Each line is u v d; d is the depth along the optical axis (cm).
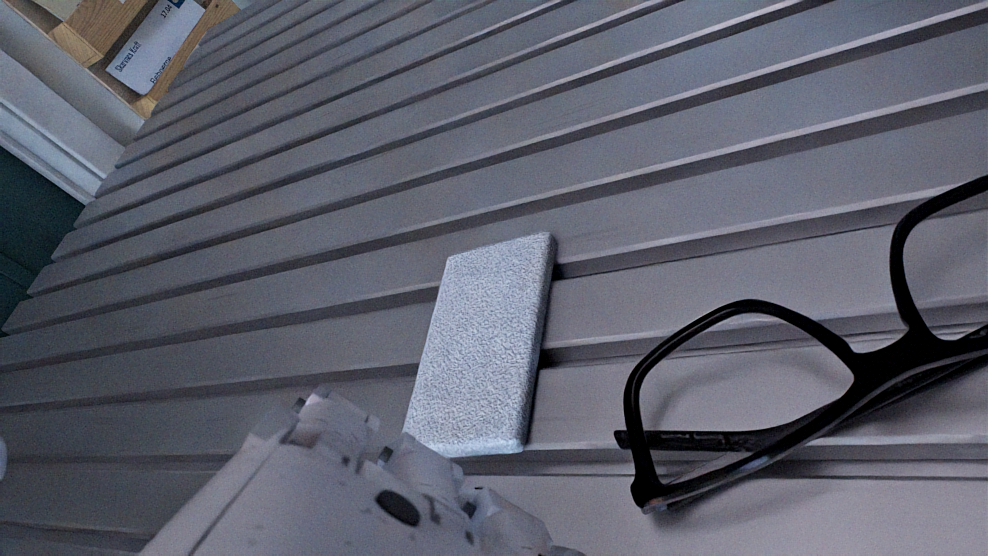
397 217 35.3
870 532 16.2
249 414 32.5
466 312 26.9
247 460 7.8
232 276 42.3
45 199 101.4
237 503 6.4
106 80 104.1
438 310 27.9
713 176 25.2
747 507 18.0
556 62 35.5
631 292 24.2
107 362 44.1
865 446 17.6
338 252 37.3
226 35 75.2
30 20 96.4
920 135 21.5
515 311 25.4
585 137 31.8
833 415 16.1
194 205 51.6
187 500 31.3
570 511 20.7
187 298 43.2
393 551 6.7
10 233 96.8
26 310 58.7
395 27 50.1
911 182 20.8
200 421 34.4
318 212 41.4
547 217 28.9
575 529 20.3
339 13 58.8
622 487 20.2
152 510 32.3
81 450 39.3
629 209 26.6
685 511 18.8
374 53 50.4
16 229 97.5
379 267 33.6
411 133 39.8
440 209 33.6
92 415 41.1
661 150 27.5
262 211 44.5
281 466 7.4
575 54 35.0
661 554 18.5
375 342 30.4
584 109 31.9
